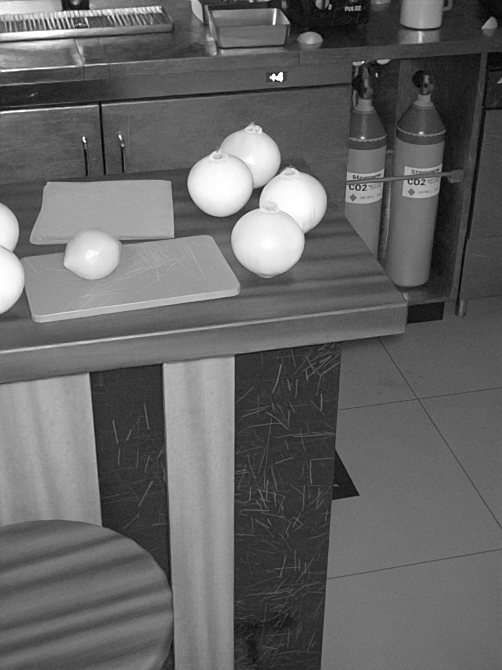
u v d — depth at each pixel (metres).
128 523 1.623
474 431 2.833
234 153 1.505
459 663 2.173
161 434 1.551
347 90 2.744
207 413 1.525
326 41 2.717
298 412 1.590
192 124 2.691
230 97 2.678
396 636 2.231
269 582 1.761
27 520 1.547
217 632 1.763
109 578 1.309
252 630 1.811
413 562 2.416
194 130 2.701
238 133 1.522
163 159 2.721
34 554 1.343
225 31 2.630
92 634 1.233
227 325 1.242
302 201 1.374
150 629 1.241
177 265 1.338
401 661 2.175
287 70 2.692
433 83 3.150
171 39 2.716
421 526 2.518
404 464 2.713
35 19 2.832
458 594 2.334
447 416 2.889
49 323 1.236
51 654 1.208
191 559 1.664
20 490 1.516
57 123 2.606
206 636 1.761
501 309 3.374
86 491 1.545
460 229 3.091
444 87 3.077
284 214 1.303
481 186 3.012
